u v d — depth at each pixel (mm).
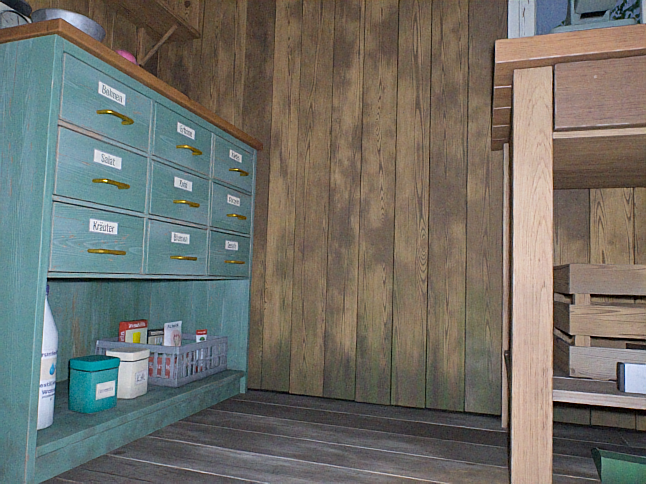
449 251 1560
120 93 1103
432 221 1584
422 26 1641
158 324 1823
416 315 1578
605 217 1427
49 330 1023
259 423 1354
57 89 940
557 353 1139
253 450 1143
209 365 1575
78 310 1515
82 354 1531
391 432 1309
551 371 880
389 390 1587
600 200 1435
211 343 1584
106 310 1628
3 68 973
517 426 891
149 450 1121
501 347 1457
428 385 1550
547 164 908
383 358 1601
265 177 1784
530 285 902
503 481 1006
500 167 1530
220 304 1748
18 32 953
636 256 1395
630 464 974
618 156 1023
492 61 1561
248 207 1708
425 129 1613
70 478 955
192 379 1478
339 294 1664
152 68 1874
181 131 1327
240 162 1649
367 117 1679
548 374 881
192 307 1783
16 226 930
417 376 1563
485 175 1542
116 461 1049
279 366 1713
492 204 1529
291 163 1756
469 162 1561
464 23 1598
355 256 1656
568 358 1016
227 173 1567
